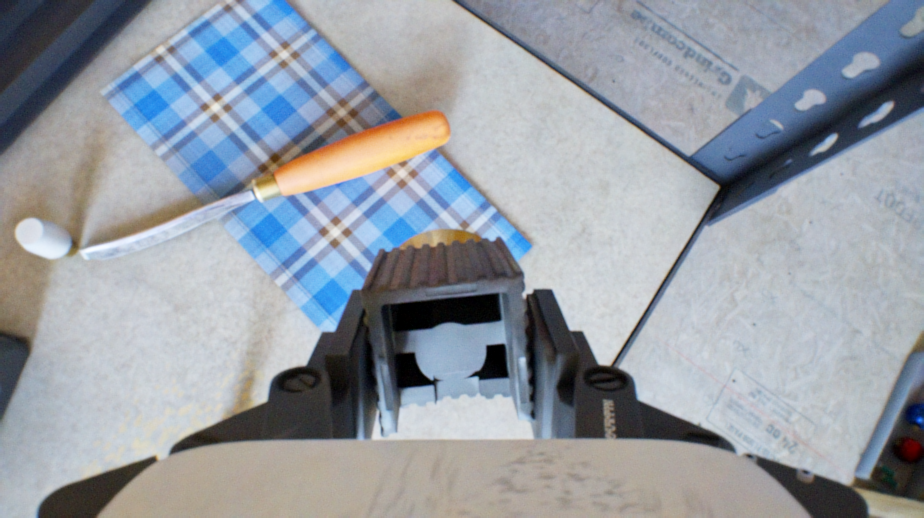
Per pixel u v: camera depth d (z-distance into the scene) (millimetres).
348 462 82
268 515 71
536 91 428
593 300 397
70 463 344
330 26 423
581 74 1432
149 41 408
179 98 398
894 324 1368
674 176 423
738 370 1306
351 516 70
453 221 397
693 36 1489
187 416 356
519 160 414
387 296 132
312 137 401
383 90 416
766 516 71
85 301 365
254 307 375
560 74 436
